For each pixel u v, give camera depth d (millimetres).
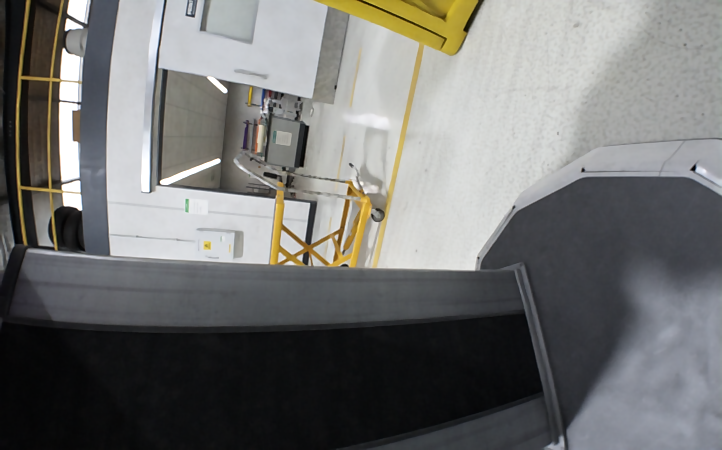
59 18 2199
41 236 4222
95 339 198
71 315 197
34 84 3558
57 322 189
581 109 581
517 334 379
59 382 173
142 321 220
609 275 312
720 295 203
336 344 279
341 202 2568
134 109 2777
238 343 244
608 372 295
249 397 229
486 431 300
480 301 377
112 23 2424
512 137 772
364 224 1568
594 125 551
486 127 877
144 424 189
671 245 252
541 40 688
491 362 342
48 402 163
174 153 5005
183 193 3227
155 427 191
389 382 283
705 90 354
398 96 1573
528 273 425
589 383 313
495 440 299
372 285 323
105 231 3006
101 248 3038
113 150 2813
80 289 208
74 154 5137
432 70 1234
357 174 1518
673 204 253
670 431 217
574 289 352
